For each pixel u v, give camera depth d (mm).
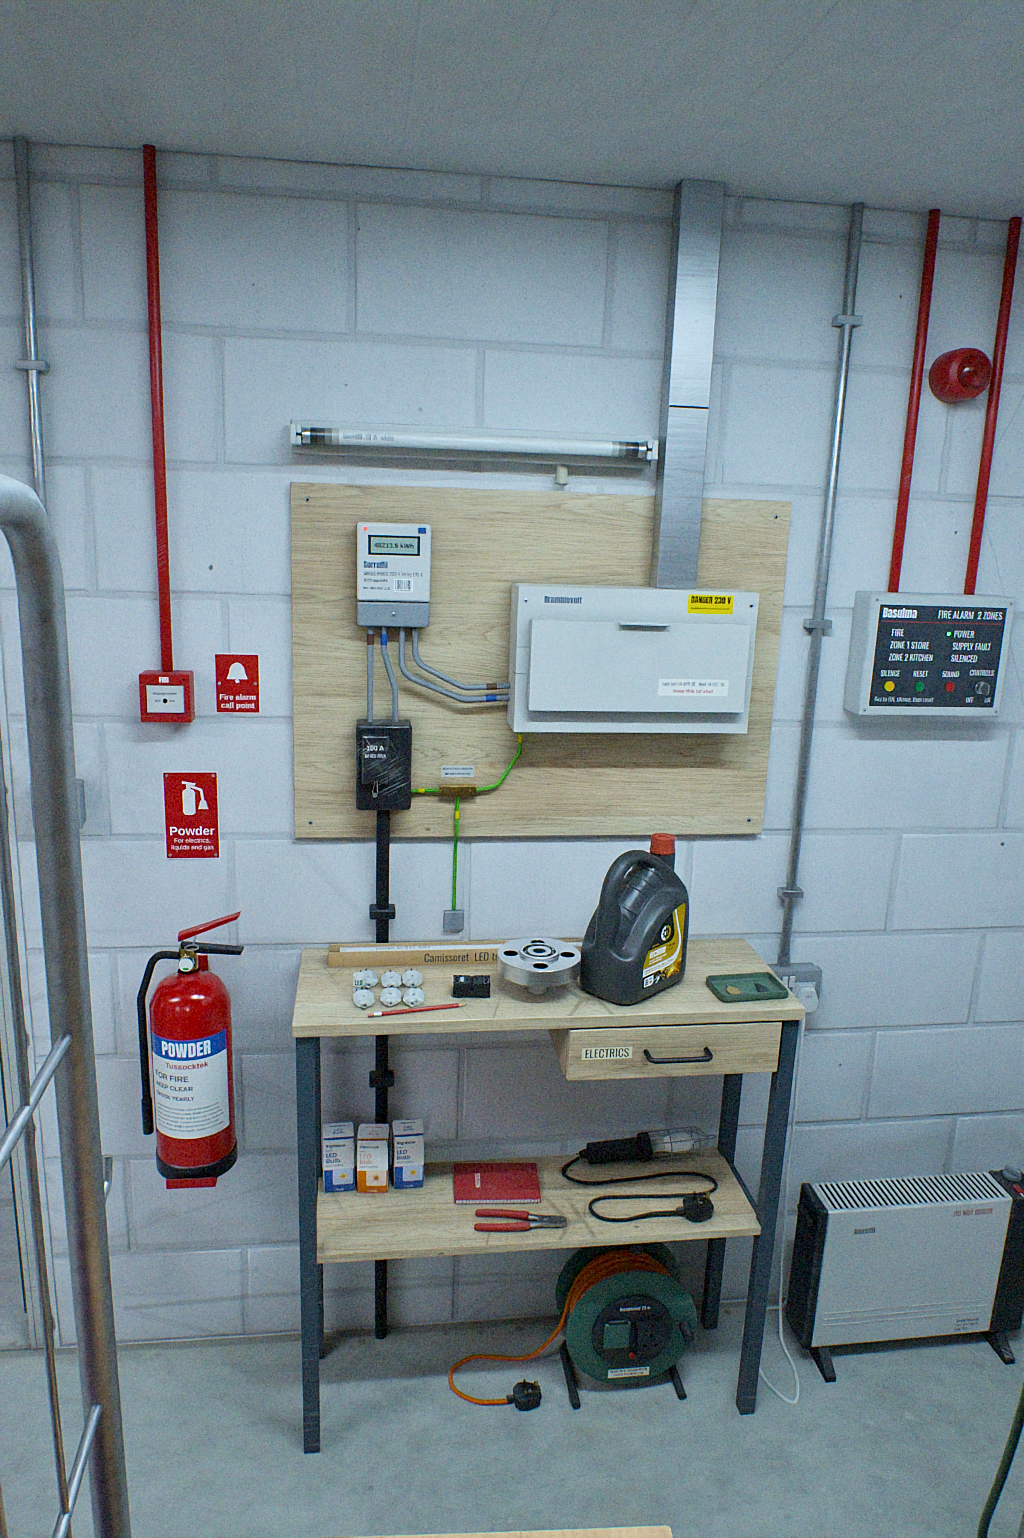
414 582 1848
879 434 1971
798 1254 2223
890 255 1896
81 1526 1801
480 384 1855
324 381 1816
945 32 1188
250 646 1904
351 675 1923
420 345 1825
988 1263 2217
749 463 1951
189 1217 2157
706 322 1813
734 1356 2236
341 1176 2036
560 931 2120
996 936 2264
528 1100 2200
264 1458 1951
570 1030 1819
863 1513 1879
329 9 1192
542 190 1791
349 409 1832
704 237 1780
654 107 1451
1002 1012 2312
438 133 1584
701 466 1871
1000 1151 2403
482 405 1864
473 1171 2110
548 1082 2197
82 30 1261
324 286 1780
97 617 1855
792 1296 2252
